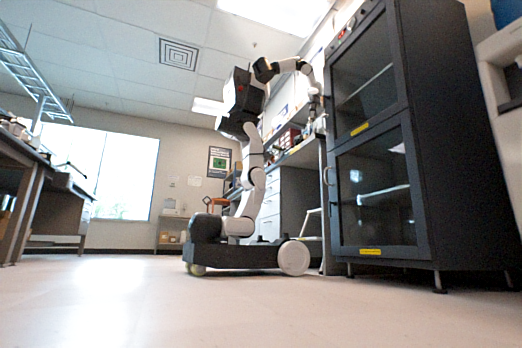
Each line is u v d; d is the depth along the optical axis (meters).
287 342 0.421
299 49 3.220
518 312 0.706
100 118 5.045
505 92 1.019
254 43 3.343
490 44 1.013
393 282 1.244
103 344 0.404
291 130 3.038
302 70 1.792
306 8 2.850
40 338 0.437
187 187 5.347
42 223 3.060
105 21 3.076
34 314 0.585
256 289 0.964
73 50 3.545
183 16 2.979
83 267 1.793
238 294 0.851
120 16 3.002
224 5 2.831
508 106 0.923
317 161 2.146
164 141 5.400
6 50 2.995
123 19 3.040
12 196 3.188
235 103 1.776
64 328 0.484
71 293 0.827
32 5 2.934
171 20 3.034
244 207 1.657
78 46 3.471
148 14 2.965
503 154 0.927
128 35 3.264
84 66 3.848
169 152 5.383
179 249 5.001
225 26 3.102
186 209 5.190
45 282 1.075
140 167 5.091
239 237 1.595
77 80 4.177
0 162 1.936
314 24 3.050
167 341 0.416
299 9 2.863
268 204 2.394
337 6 2.631
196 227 1.478
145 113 5.166
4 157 1.932
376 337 0.454
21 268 1.737
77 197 3.247
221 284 1.078
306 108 2.731
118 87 4.331
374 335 0.464
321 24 3.047
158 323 0.512
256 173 1.701
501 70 1.050
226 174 5.474
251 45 3.388
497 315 0.656
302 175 2.307
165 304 0.681
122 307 0.642
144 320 0.532
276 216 2.194
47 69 3.945
